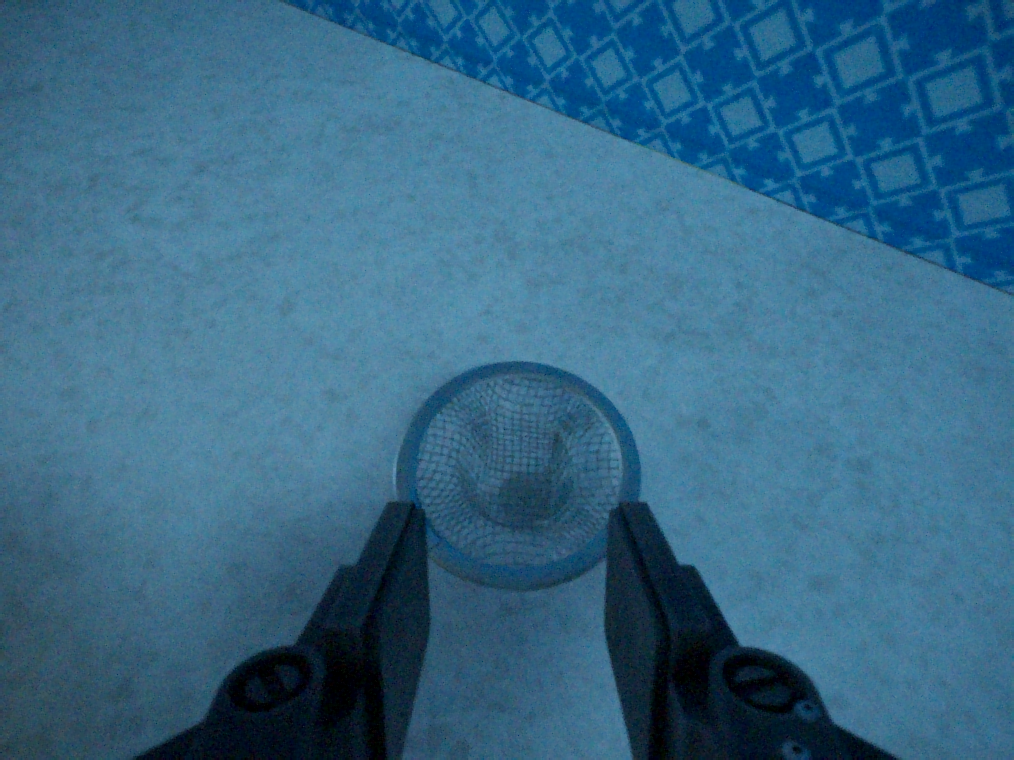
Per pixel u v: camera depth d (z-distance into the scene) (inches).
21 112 11.15
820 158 9.05
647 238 9.44
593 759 5.56
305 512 6.87
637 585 3.24
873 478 7.18
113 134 10.80
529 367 6.69
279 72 12.00
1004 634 6.21
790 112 8.81
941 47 7.19
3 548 6.60
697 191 10.09
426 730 5.68
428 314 8.53
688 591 3.05
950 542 6.75
